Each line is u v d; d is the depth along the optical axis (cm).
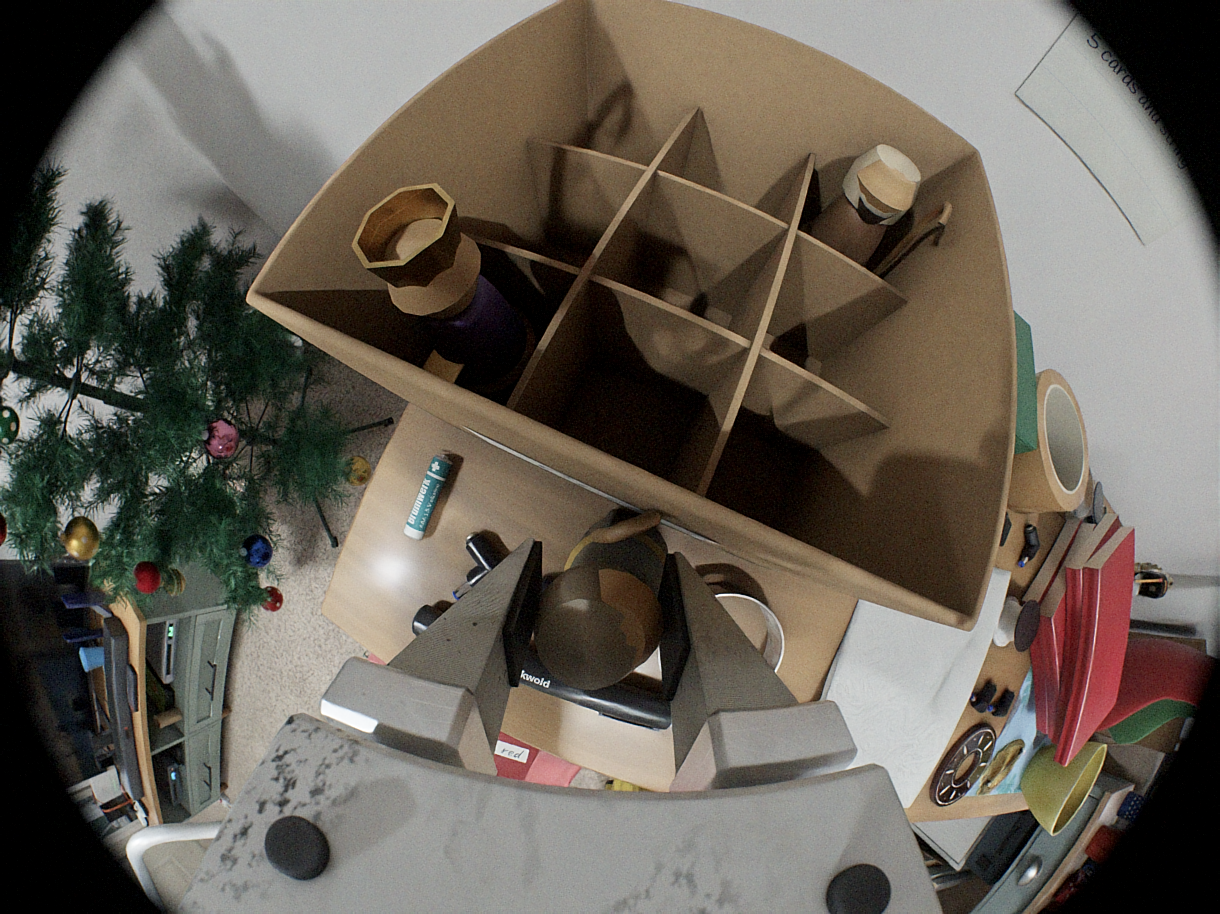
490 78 8.6
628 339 14.7
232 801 67.5
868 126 9.9
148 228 38.7
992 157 10.3
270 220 71.9
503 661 6.7
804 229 14.8
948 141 8.2
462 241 8.0
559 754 16.2
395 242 7.5
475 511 18.1
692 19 8.7
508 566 8.2
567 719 16.6
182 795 44.5
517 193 14.6
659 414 18.7
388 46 17.9
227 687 78.4
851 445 13.3
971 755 15.6
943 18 5.5
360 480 61.5
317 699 81.1
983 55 5.8
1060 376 15.3
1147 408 11.0
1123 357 11.2
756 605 17.6
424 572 17.5
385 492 18.1
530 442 5.9
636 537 12.9
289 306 7.1
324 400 94.9
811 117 11.0
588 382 18.8
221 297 46.7
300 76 20.9
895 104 8.3
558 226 18.1
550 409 14.7
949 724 14.6
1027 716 15.8
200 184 47.0
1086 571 12.6
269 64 18.2
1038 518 18.6
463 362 11.5
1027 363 13.6
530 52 9.1
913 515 8.5
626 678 17.0
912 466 9.2
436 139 8.6
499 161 12.1
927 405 9.4
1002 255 6.7
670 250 16.7
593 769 16.1
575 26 9.8
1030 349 13.7
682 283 18.8
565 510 18.2
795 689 16.9
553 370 12.7
